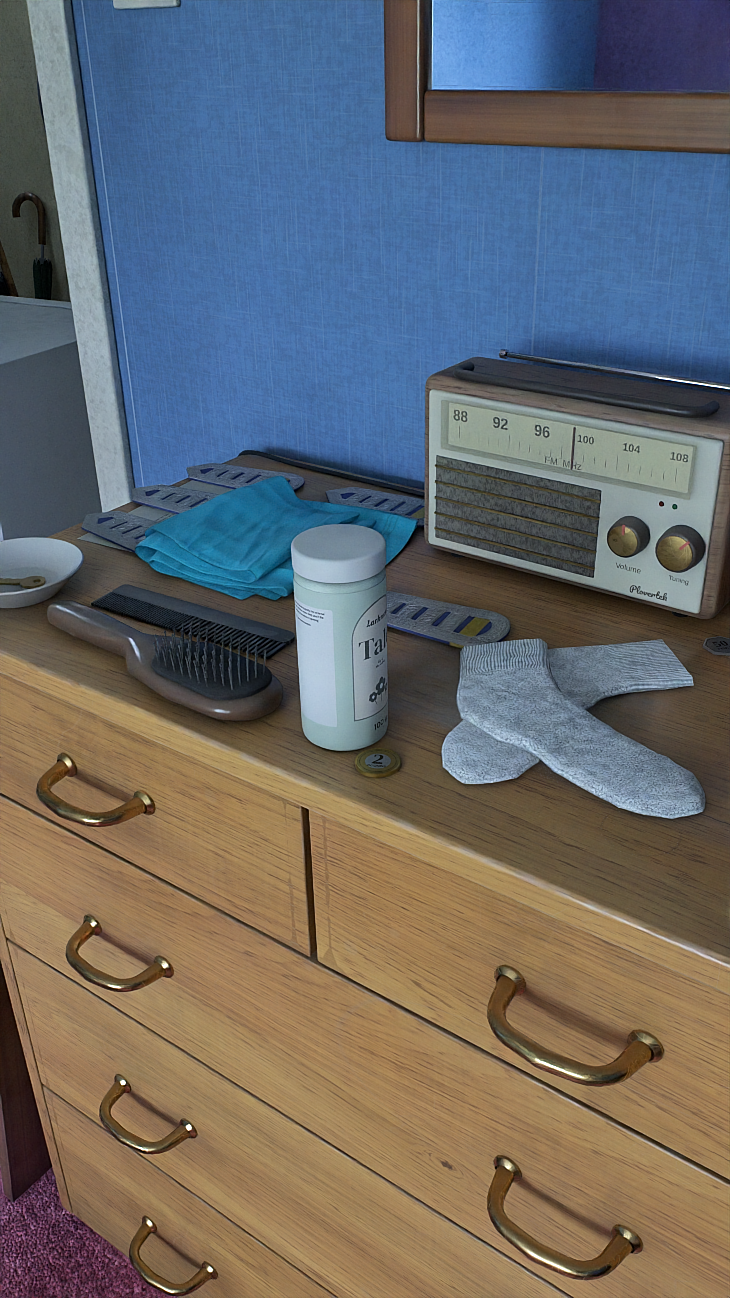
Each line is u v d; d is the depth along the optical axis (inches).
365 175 39.77
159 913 34.24
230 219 44.21
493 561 36.18
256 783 27.56
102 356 51.18
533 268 37.43
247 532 37.85
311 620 25.77
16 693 33.86
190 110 43.16
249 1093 35.71
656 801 24.91
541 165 35.80
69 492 67.97
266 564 35.27
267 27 39.65
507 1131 28.28
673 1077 23.95
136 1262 43.56
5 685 34.05
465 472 35.05
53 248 131.66
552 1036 25.73
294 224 42.48
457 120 35.98
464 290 39.32
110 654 32.05
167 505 41.45
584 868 23.48
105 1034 40.22
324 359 44.32
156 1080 39.28
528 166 36.07
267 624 33.14
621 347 36.74
